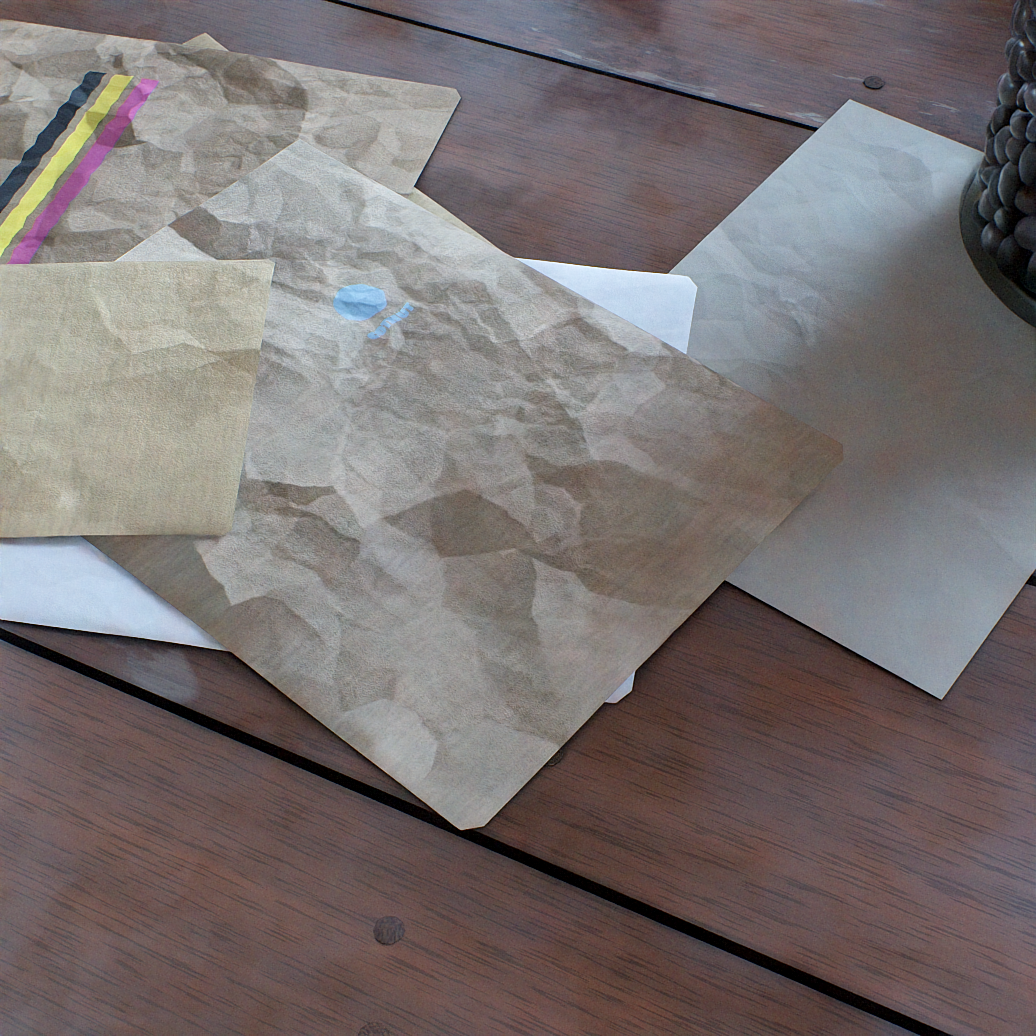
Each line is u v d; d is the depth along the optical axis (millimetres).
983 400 697
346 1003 530
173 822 574
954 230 768
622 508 659
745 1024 523
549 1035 522
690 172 801
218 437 686
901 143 812
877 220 774
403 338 724
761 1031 521
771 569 640
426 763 586
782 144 814
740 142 816
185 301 740
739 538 649
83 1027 527
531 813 574
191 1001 532
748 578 638
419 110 835
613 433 685
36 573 646
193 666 618
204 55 868
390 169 804
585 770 585
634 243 768
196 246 765
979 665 611
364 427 691
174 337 725
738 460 676
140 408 699
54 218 782
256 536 653
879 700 601
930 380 705
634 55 867
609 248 766
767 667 612
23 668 618
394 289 745
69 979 537
